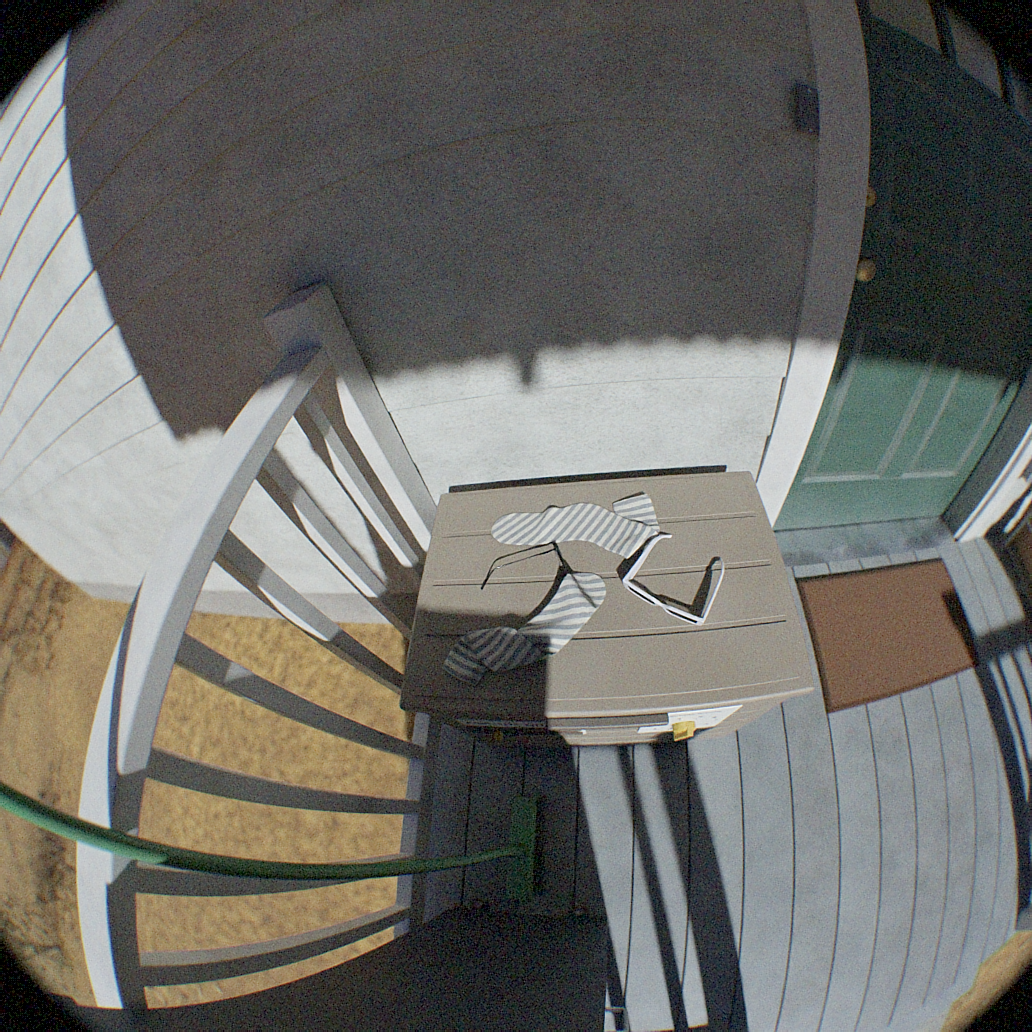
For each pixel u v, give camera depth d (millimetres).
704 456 852
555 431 824
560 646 593
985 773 526
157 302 538
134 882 144
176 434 838
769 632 559
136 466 933
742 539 667
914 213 389
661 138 374
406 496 864
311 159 390
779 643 544
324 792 501
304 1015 163
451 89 329
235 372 700
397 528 958
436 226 501
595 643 611
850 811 675
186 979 123
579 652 607
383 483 831
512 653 598
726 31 204
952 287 470
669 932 618
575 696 566
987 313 467
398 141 387
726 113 317
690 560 664
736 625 582
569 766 950
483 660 606
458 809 918
